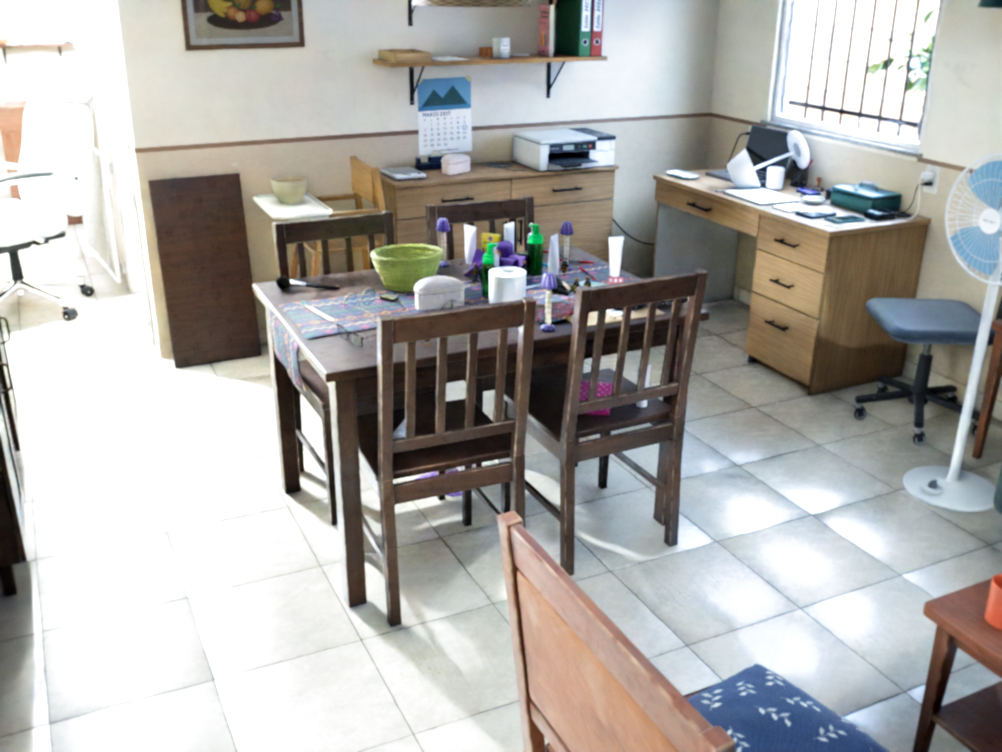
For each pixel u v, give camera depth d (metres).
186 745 2.316
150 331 4.750
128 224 5.378
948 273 4.178
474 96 4.822
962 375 4.197
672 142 5.417
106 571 2.983
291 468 3.404
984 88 3.872
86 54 6.041
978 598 2.178
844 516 3.328
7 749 2.292
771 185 4.715
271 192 4.556
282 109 4.444
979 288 4.048
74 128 4.990
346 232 3.368
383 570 3.008
